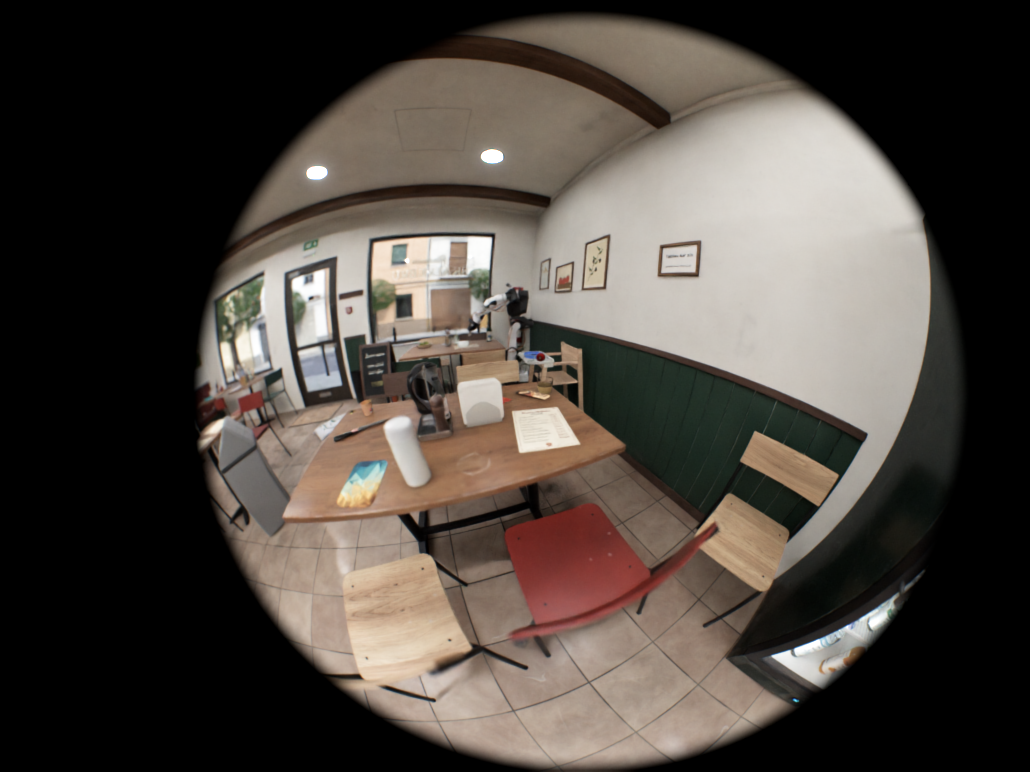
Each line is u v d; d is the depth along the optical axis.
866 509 0.241
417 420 0.737
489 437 0.708
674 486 1.312
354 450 0.479
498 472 0.556
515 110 0.580
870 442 0.324
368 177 0.708
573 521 0.718
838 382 0.463
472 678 0.239
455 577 0.585
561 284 2.299
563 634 0.524
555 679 0.312
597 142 1.016
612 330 1.685
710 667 0.278
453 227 2.153
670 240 1.044
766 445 0.708
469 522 0.920
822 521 0.469
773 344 0.709
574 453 0.676
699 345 1.061
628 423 1.666
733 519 0.685
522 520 1.124
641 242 1.237
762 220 0.562
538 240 2.749
